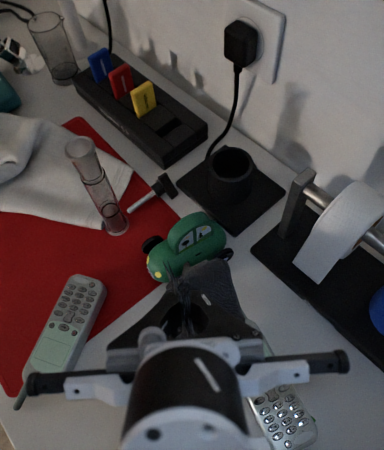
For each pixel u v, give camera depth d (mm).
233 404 158
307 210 480
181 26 525
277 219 493
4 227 520
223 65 507
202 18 480
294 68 413
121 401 195
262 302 441
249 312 436
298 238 462
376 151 398
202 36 502
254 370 199
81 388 203
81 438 387
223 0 431
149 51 639
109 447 381
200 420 138
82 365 423
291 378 200
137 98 534
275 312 434
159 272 436
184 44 546
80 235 504
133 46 672
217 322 238
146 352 198
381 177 415
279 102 467
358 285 427
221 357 188
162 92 580
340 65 366
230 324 234
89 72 617
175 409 143
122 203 523
